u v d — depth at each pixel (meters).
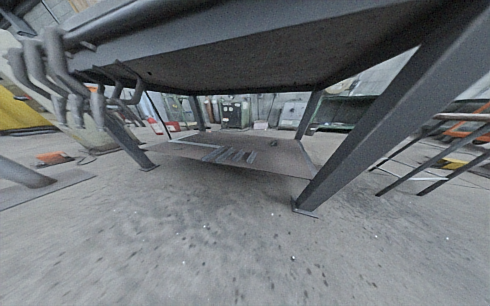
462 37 0.131
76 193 0.622
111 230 0.435
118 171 0.838
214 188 0.665
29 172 0.614
